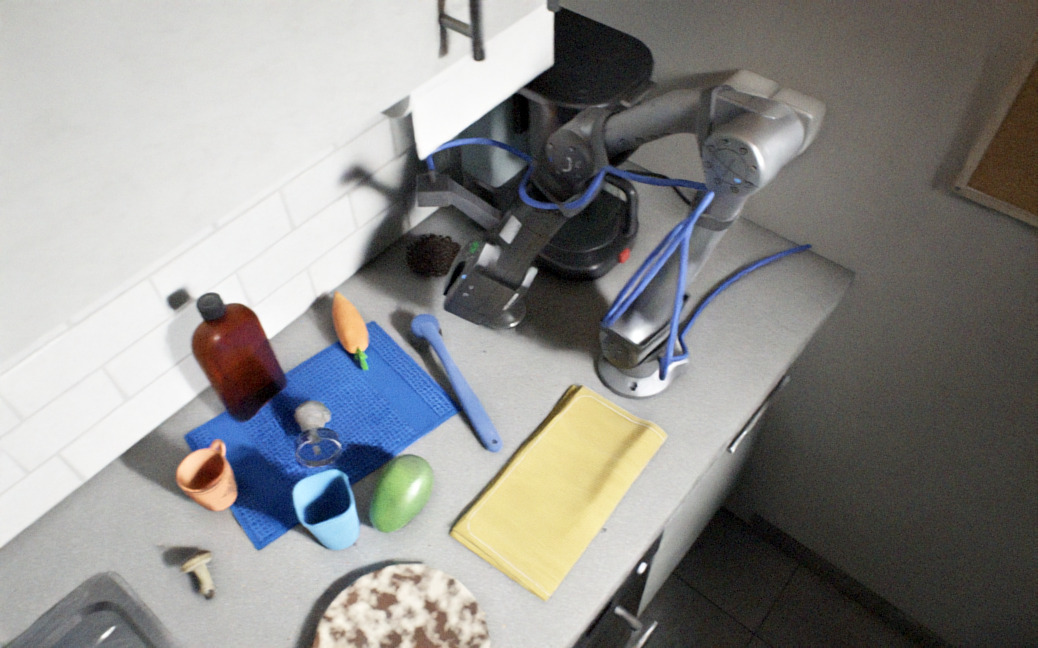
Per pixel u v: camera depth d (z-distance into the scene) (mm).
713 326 1160
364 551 960
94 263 489
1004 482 1288
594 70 1007
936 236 1089
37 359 880
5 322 463
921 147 1022
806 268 1225
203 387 1112
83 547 974
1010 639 1530
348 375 1120
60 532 987
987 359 1160
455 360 1135
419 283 1230
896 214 1109
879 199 1112
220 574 947
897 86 993
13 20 385
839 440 1499
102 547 973
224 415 1085
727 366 1114
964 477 1341
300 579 940
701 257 854
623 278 1224
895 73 984
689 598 1816
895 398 1333
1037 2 834
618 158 878
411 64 618
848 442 1485
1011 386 1161
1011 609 1473
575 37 1056
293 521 984
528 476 1010
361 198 1166
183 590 936
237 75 500
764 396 1110
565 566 937
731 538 1903
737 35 1100
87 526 991
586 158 861
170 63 460
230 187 541
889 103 1014
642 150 1366
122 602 927
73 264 478
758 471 1752
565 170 890
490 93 872
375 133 1120
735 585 1831
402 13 583
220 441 996
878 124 1042
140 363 998
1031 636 1483
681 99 748
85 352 925
